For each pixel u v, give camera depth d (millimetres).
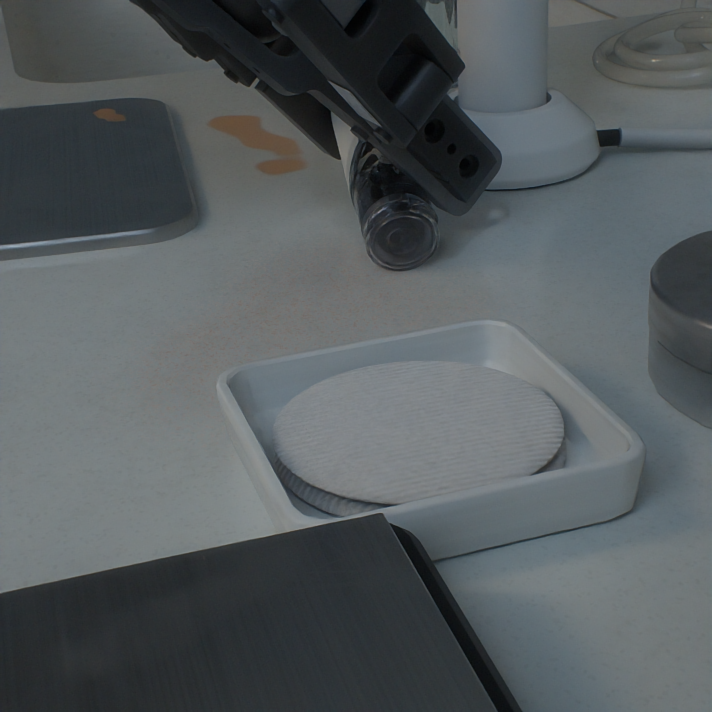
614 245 370
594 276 352
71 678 187
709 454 269
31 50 1036
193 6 324
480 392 274
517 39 409
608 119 475
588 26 601
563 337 320
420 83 321
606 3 780
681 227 379
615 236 376
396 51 337
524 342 288
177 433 288
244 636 193
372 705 178
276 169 446
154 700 182
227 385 276
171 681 185
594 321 327
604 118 477
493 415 265
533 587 232
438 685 181
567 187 415
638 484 248
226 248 384
